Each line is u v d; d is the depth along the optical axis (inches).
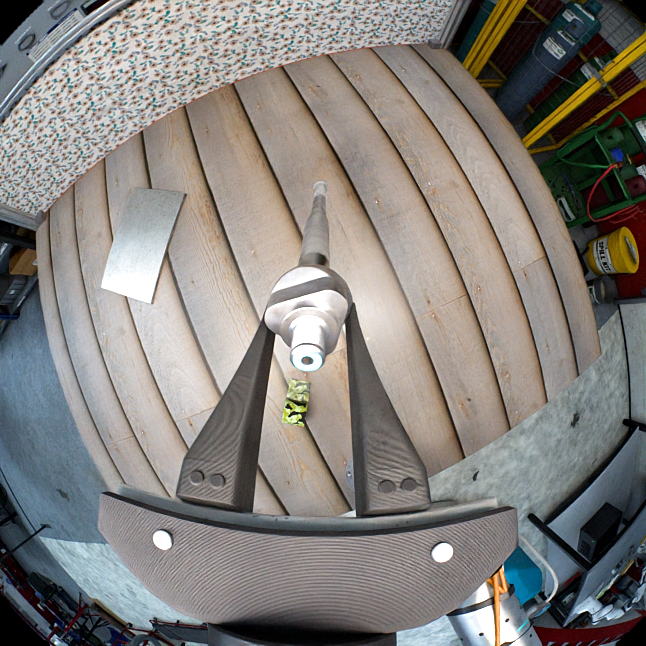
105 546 53.17
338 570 2.02
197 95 26.17
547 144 53.24
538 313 28.02
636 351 53.83
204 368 26.81
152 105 23.51
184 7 11.67
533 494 57.70
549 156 58.30
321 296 4.27
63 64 8.31
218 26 16.61
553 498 58.03
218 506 2.71
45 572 48.67
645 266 43.96
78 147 21.15
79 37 6.64
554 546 48.76
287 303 4.33
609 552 23.70
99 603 51.06
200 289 26.83
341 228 27.30
